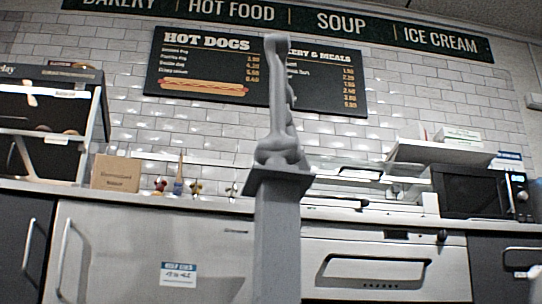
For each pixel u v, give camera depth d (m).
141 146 2.529
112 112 2.595
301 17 3.089
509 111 3.041
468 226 1.795
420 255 1.730
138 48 2.803
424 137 2.622
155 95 2.671
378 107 2.875
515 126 2.994
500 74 3.176
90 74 2.085
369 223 1.747
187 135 2.600
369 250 1.710
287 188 1.479
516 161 2.866
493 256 1.772
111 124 2.558
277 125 1.593
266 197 1.452
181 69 2.757
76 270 1.518
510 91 3.122
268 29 3.026
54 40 2.740
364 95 2.875
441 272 1.712
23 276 1.476
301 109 2.763
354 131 2.773
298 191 1.482
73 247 1.550
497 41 3.337
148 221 1.634
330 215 1.731
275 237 1.403
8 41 2.692
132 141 2.535
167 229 1.632
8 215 1.556
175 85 2.704
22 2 2.849
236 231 1.668
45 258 1.532
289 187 1.482
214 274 1.590
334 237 1.712
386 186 2.458
